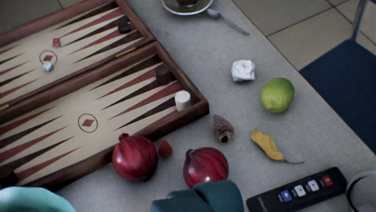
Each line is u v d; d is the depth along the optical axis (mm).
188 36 1238
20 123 1110
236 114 1096
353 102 1431
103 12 1294
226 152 1043
